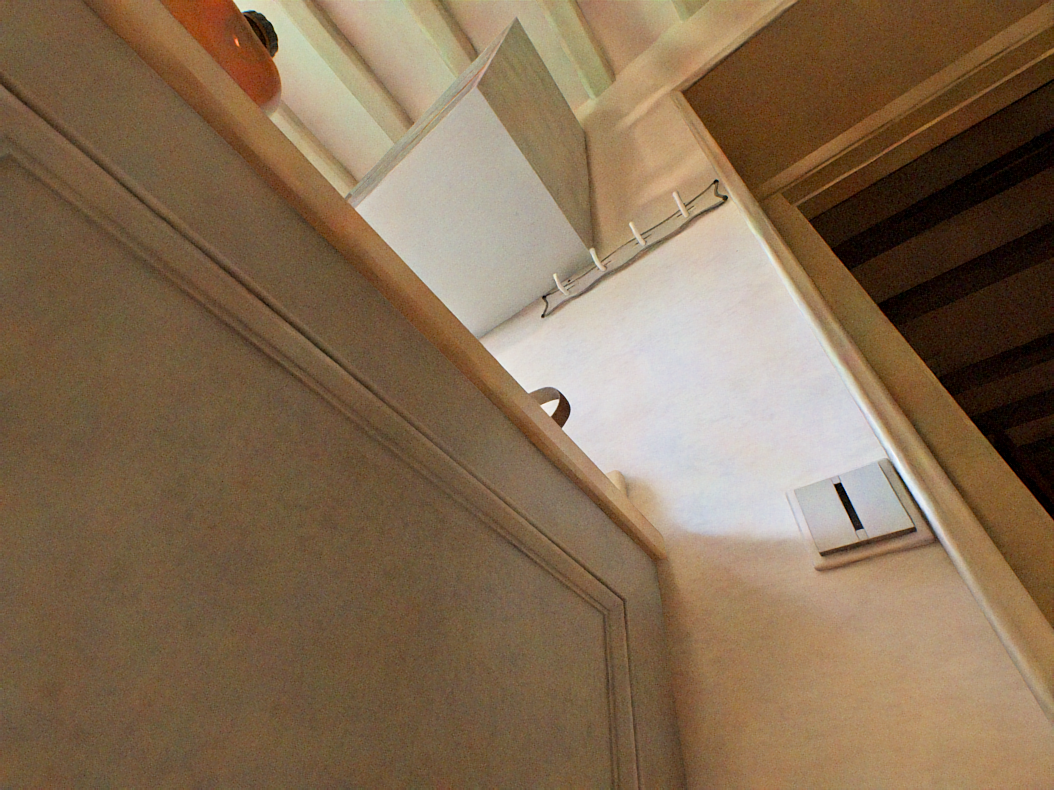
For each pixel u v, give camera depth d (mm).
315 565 205
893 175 1737
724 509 480
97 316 175
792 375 521
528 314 1051
